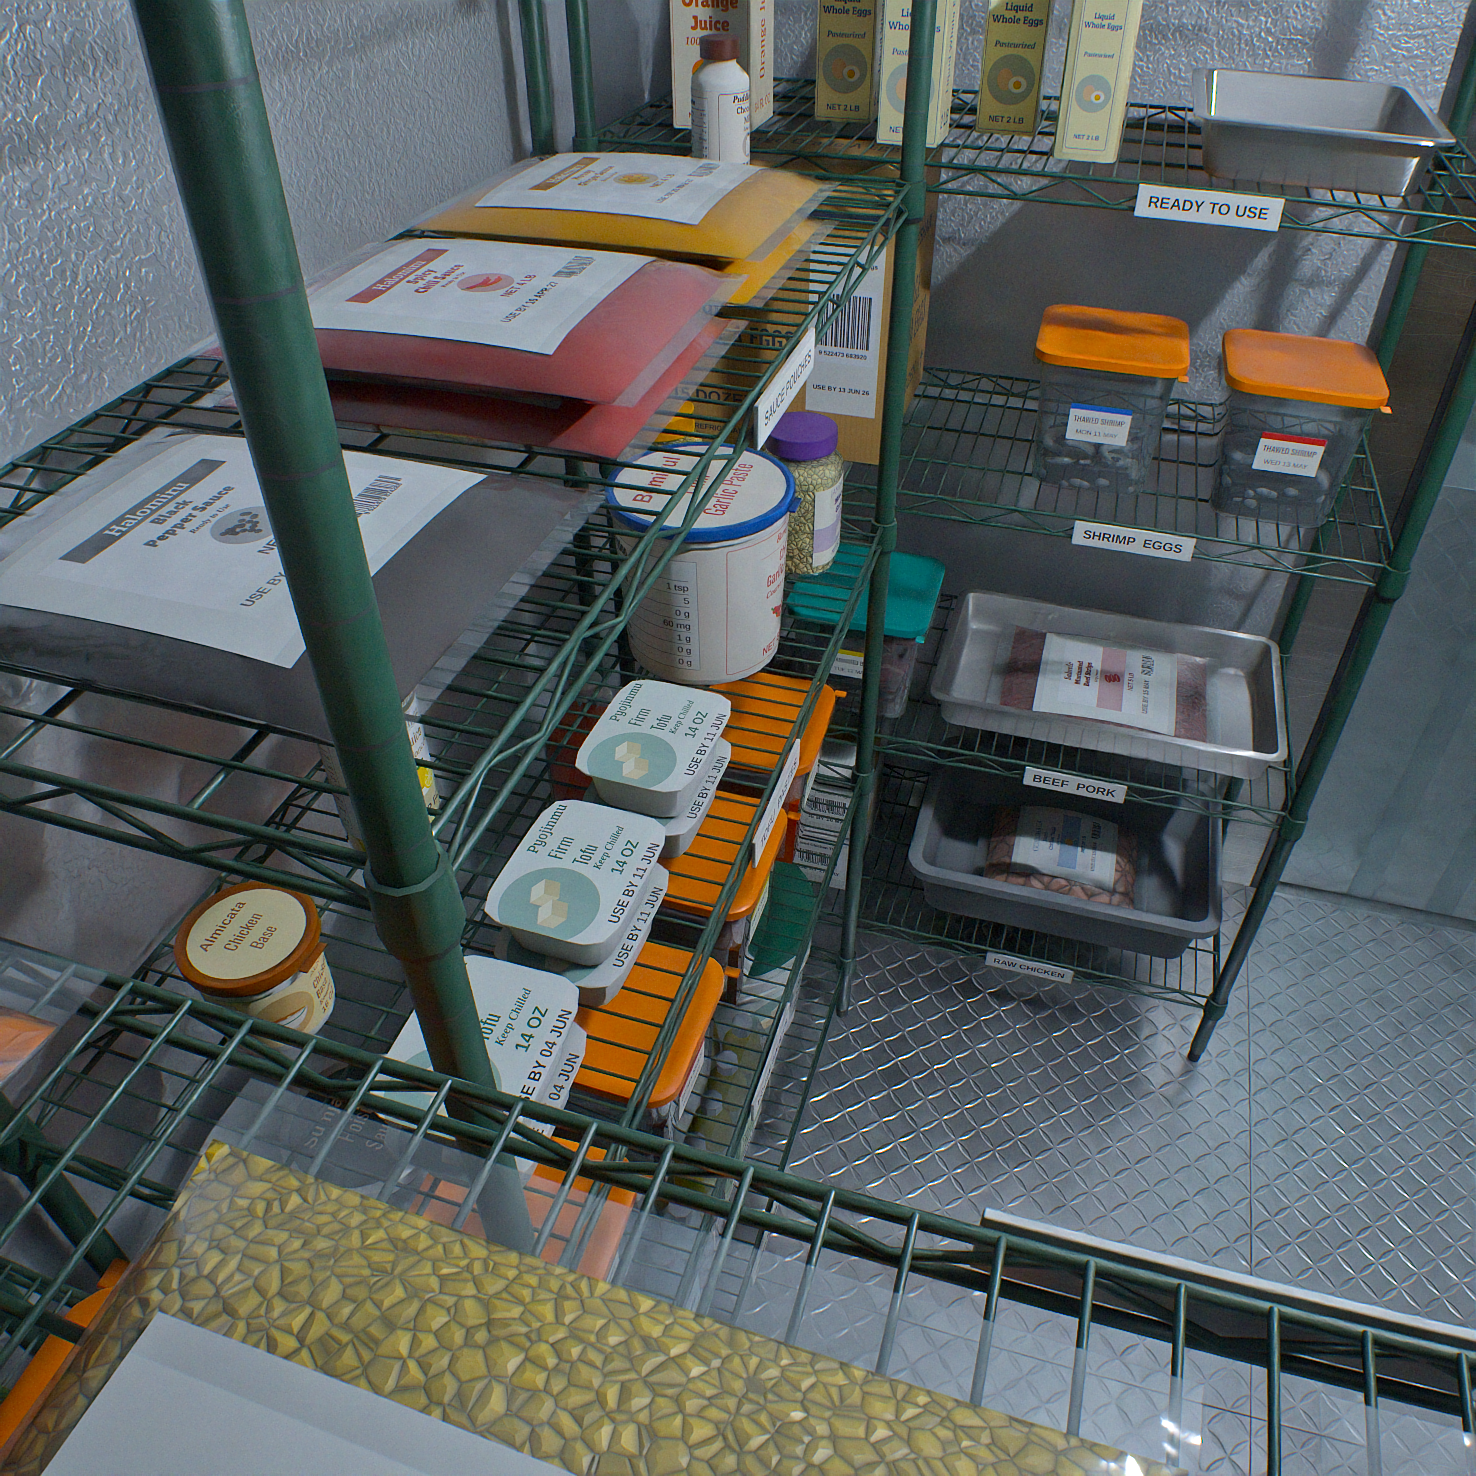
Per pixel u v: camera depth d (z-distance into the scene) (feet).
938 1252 1.132
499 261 2.577
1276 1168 6.117
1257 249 5.331
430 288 2.446
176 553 1.825
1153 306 5.638
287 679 1.614
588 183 3.087
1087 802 7.306
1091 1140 6.270
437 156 3.847
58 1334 1.013
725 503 3.644
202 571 1.780
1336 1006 6.934
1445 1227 5.827
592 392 2.151
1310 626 6.426
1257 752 5.435
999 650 6.430
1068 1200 6.001
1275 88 4.518
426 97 3.714
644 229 2.859
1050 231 5.570
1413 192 3.837
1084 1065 6.642
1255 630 6.546
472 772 1.589
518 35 4.177
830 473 4.222
